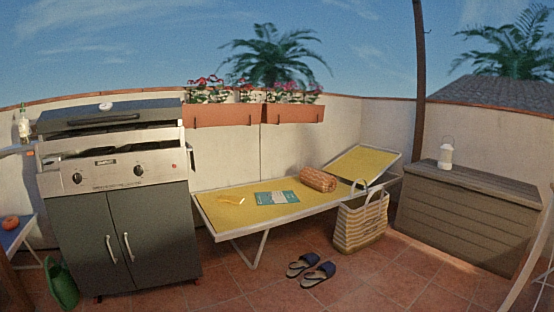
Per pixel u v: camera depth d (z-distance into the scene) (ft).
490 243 2.983
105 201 2.278
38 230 3.021
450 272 3.296
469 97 10.642
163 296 3.017
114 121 2.353
